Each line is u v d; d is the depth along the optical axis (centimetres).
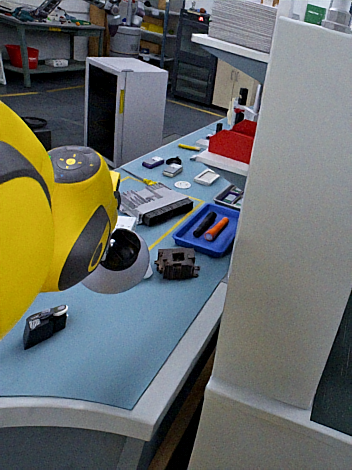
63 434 80.1
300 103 45.8
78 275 41.6
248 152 100.2
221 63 495.4
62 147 44.2
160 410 67.5
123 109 277.0
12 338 75.8
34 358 72.8
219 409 63.6
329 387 67.5
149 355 76.0
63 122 347.9
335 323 55.2
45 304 82.2
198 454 67.6
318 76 44.4
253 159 49.4
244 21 89.0
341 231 50.3
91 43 535.7
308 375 59.5
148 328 82.1
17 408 67.8
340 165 47.4
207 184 152.4
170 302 91.1
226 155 101.9
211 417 64.6
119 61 292.6
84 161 43.7
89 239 42.3
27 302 12.2
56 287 40.3
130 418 66.1
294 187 49.5
